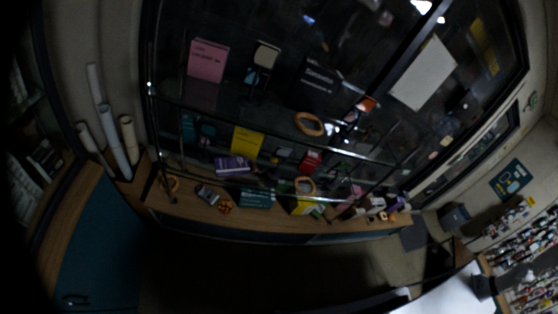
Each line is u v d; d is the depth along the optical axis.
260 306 0.741
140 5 0.291
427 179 1.685
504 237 1.782
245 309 0.675
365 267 1.397
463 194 2.706
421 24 0.679
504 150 1.991
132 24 0.299
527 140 1.918
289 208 1.012
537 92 1.131
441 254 1.826
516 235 1.618
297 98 0.583
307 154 0.811
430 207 2.642
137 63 0.422
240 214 0.814
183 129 0.538
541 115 1.705
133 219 0.419
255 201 0.843
